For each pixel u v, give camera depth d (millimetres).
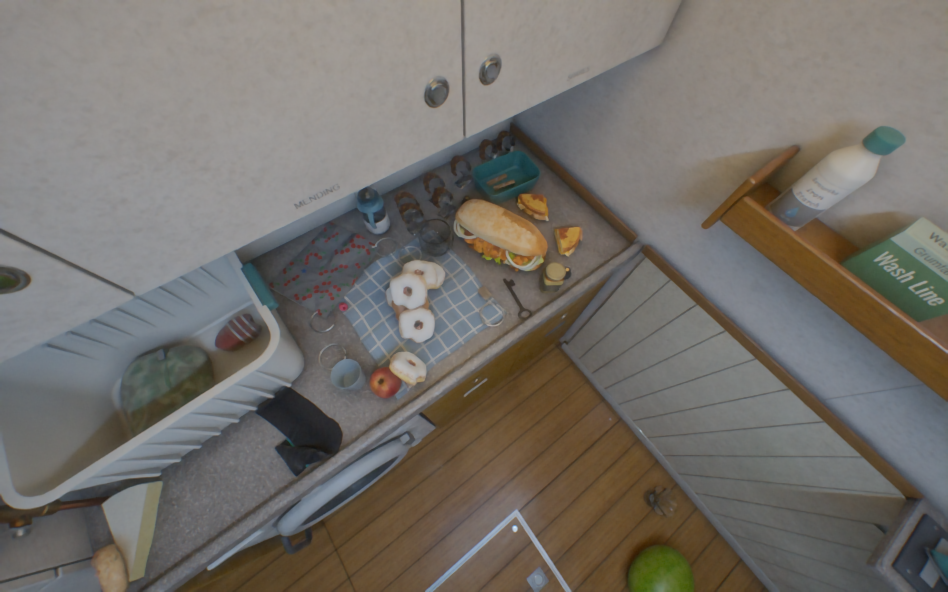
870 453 720
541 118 1017
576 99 875
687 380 1091
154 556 637
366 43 331
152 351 778
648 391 1320
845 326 645
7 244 281
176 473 696
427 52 375
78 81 238
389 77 370
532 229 851
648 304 1049
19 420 573
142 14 232
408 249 945
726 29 554
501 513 1465
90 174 279
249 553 960
